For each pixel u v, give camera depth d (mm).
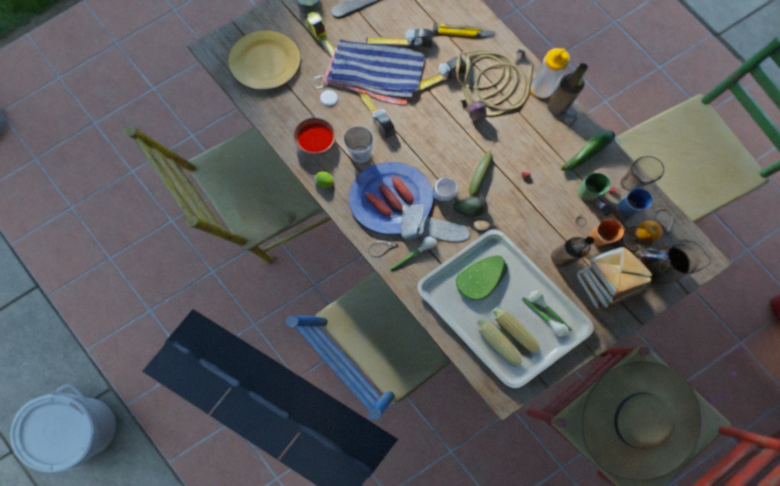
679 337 2665
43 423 2399
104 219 2794
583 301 1951
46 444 2383
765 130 2209
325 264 2744
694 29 2932
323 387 2645
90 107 2896
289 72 2080
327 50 2121
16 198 2819
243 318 2704
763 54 2021
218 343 2685
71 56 2946
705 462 2568
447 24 2111
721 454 2573
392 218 2005
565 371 1912
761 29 2929
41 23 2987
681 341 2662
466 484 2566
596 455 2127
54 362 2679
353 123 2071
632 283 1797
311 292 2721
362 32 2132
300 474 2580
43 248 2773
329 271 2738
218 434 2614
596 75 2895
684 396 2168
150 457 2601
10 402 2649
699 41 2923
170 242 2771
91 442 2358
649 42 2922
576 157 2003
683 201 2305
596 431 2144
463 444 2597
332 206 2019
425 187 2010
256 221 2311
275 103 2088
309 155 2052
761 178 2318
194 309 2715
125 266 2754
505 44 2117
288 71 2081
